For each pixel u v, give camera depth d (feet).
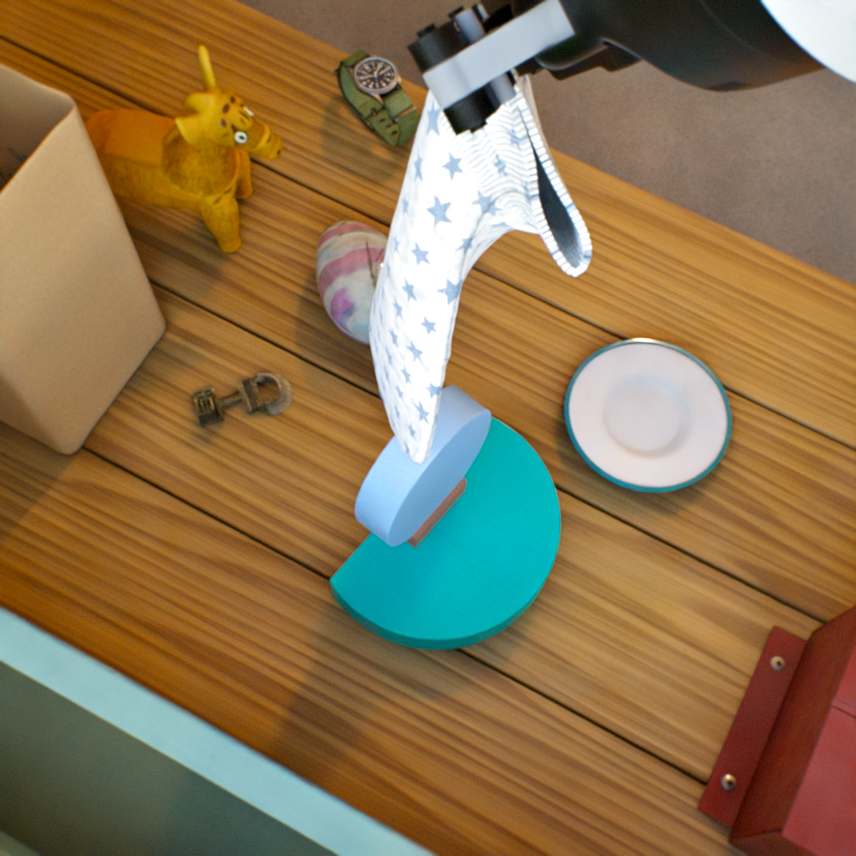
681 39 0.750
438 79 0.875
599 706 2.498
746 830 2.290
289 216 2.955
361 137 3.062
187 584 2.566
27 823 1.559
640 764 2.453
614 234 2.975
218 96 2.446
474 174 1.374
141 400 2.737
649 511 2.678
